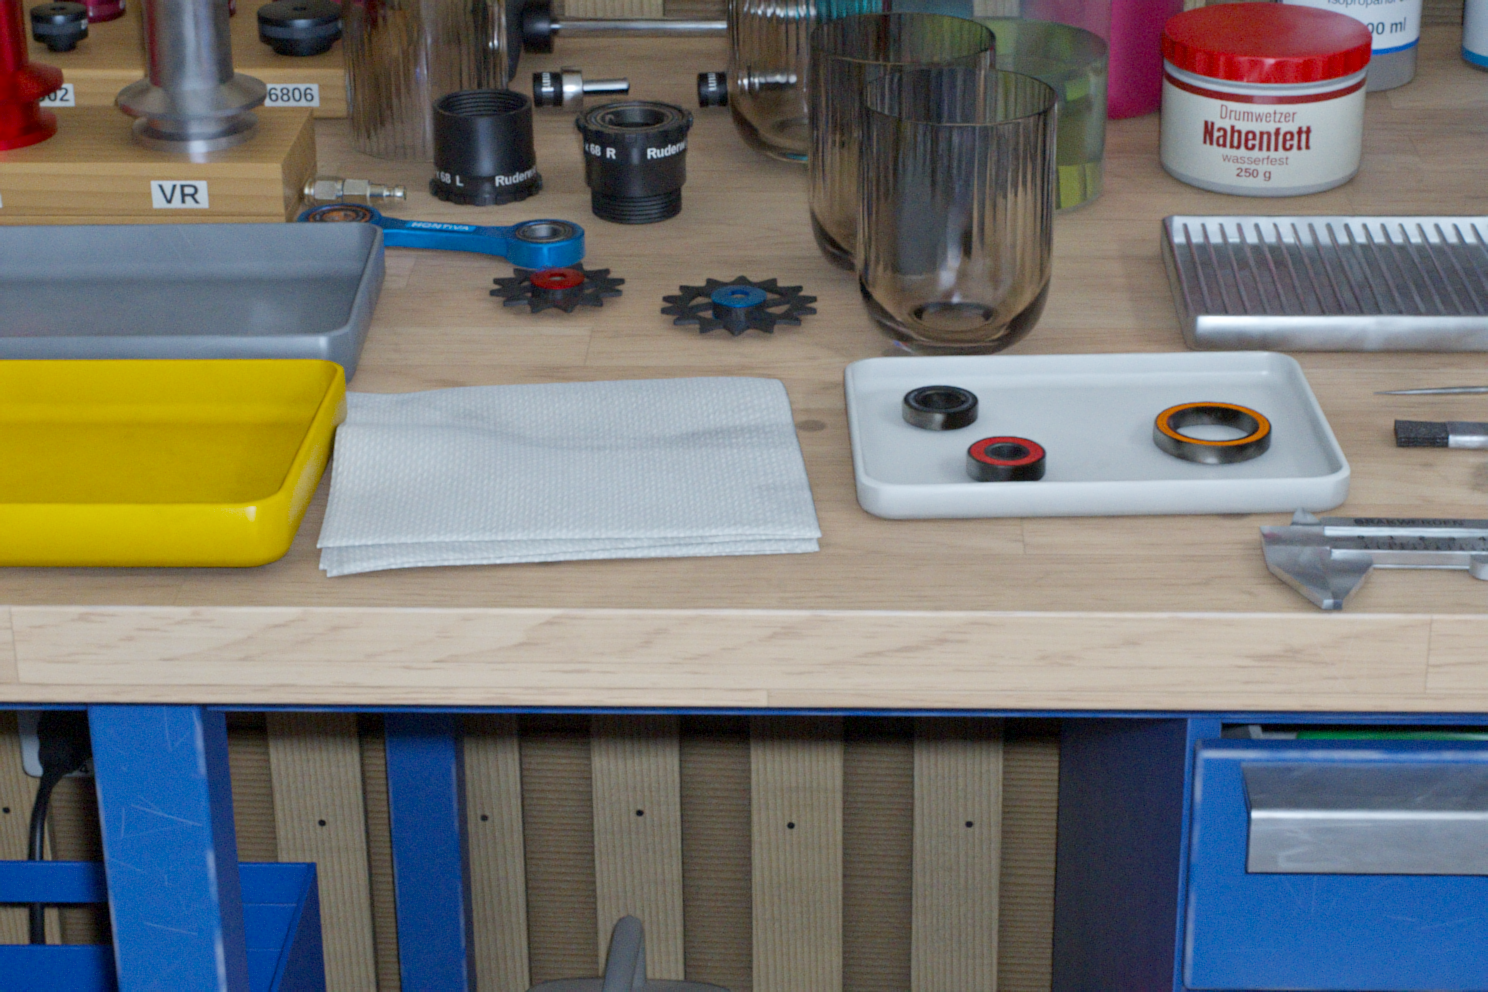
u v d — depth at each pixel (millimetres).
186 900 1097
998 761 1808
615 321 1230
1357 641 989
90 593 1008
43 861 1619
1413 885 1077
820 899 1851
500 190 1362
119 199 1327
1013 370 1155
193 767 1074
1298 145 1349
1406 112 1474
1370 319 1183
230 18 1556
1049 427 1119
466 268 1288
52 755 1719
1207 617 987
